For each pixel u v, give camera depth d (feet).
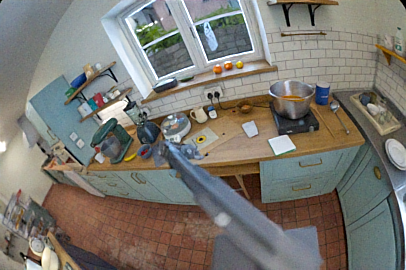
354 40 1.767
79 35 2.870
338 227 2.811
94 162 5.032
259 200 4.812
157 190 4.794
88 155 5.208
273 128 3.051
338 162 2.461
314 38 2.288
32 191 9.133
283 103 2.555
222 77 3.565
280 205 4.357
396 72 1.035
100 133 3.724
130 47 3.923
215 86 3.903
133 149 4.508
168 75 4.647
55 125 3.810
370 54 1.723
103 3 2.219
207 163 3.050
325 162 2.559
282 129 2.702
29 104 2.772
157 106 4.704
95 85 4.327
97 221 6.435
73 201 8.560
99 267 3.020
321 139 2.340
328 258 2.324
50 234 2.839
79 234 5.996
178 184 4.131
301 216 3.753
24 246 5.014
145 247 4.766
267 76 3.391
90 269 2.384
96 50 3.331
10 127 5.059
